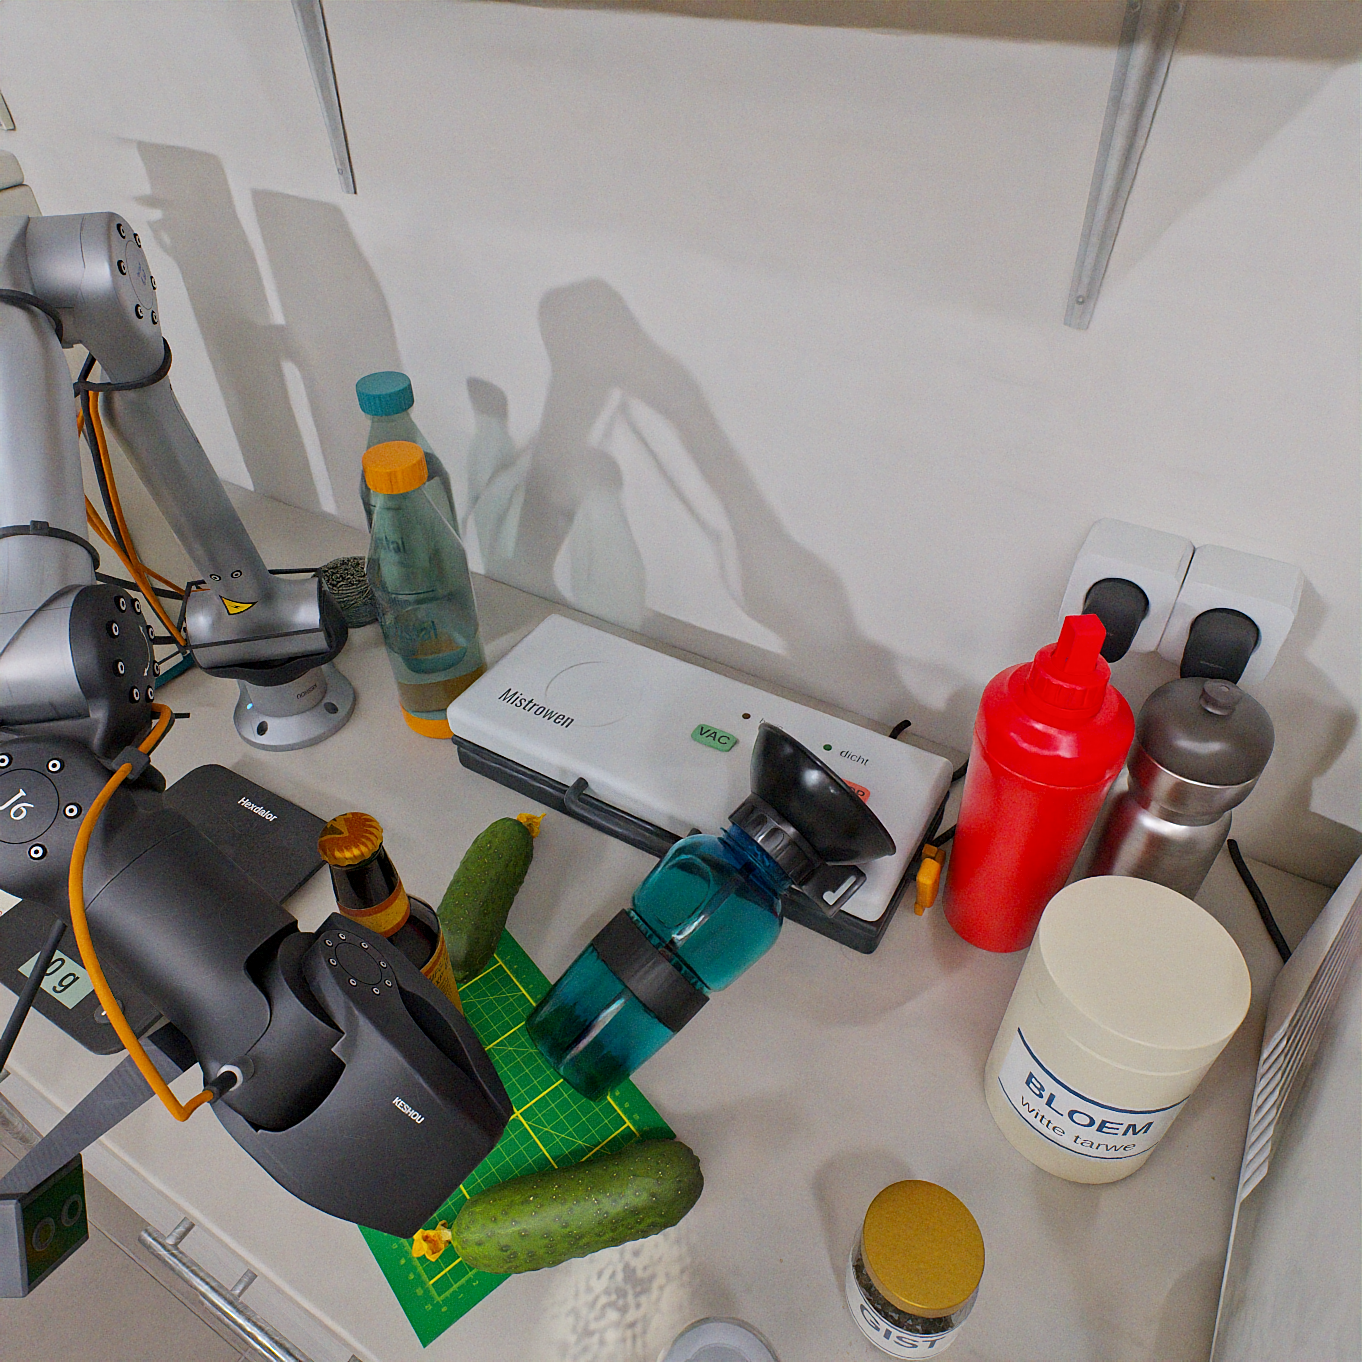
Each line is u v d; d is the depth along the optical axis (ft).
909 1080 2.105
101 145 3.279
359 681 3.106
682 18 2.080
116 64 3.025
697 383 2.593
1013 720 1.901
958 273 2.088
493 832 2.437
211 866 1.457
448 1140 1.394
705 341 2.507
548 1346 1.751
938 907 2.435
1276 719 2.295
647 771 2.433
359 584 3.228
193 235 3.300
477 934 2.222
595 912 2.440
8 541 1.477
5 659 1.420
